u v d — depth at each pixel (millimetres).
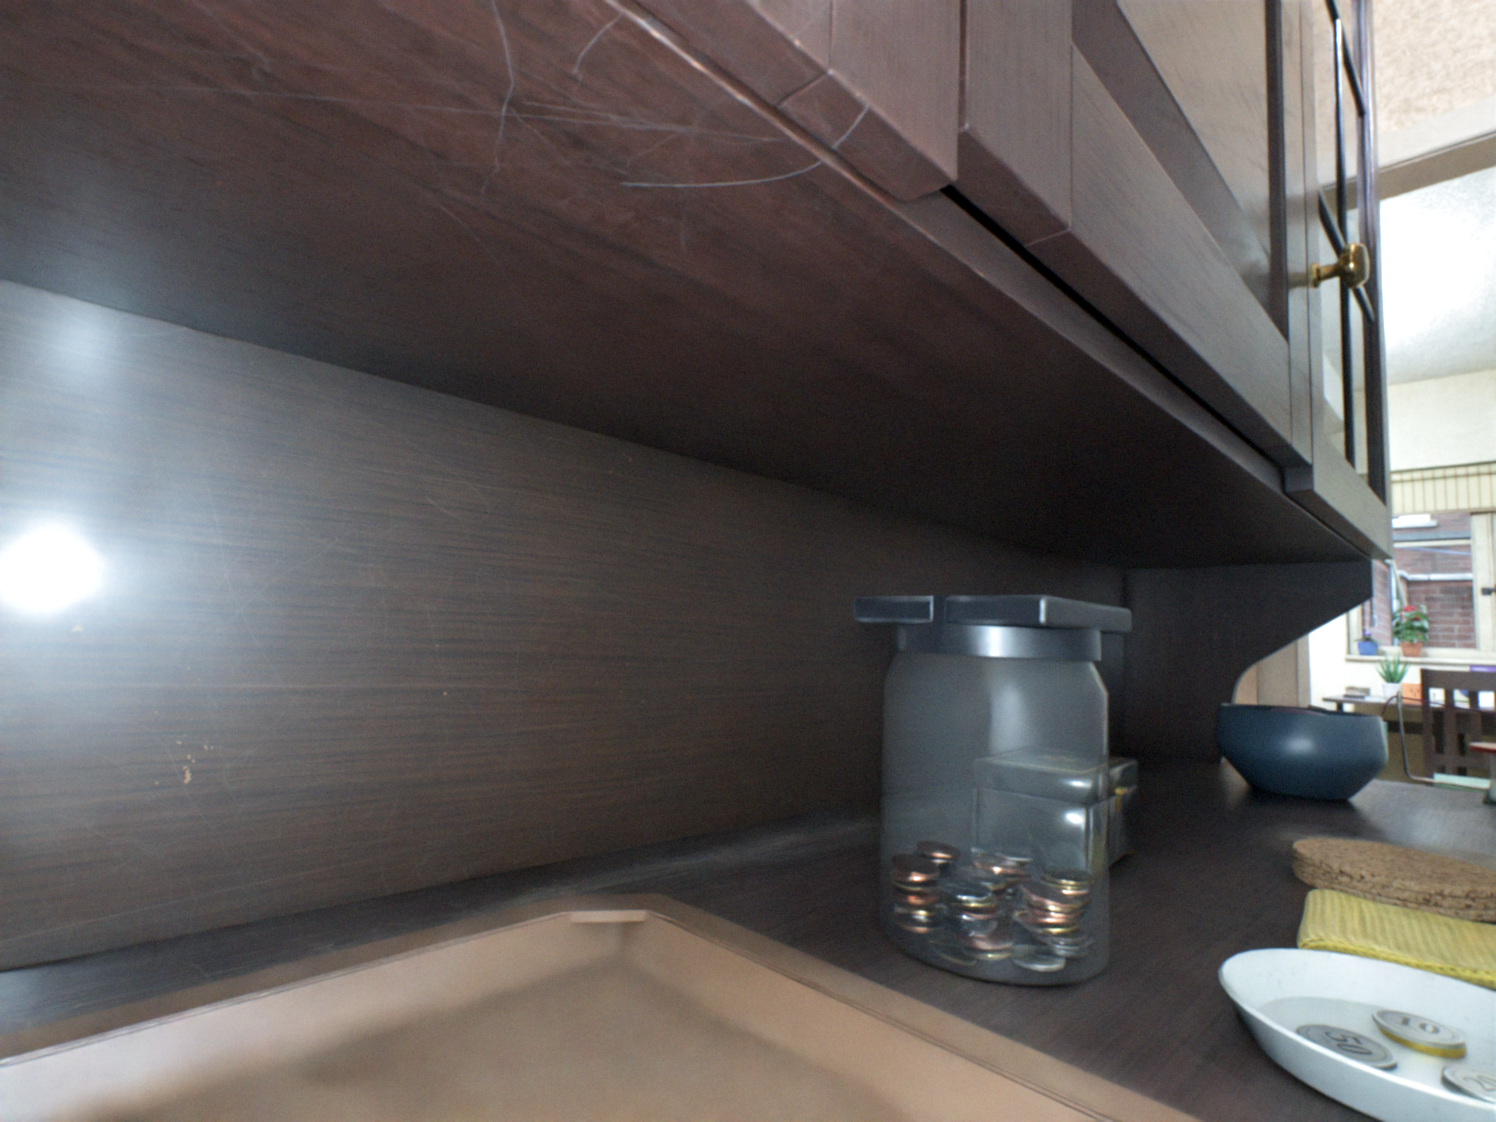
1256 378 438
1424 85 1696
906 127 187
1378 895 429
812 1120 210
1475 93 1632
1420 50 1707
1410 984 292
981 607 320
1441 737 3490
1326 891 405
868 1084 224
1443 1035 261
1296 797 762
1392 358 3970
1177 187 369
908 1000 246
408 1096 212
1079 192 263
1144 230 310
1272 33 529
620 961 304
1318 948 339
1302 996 297
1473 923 369
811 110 179
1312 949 340
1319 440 574
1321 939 340
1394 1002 291
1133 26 313
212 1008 224
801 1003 252
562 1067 230
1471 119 1618
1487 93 1618
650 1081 224
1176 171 365
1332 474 610
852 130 185
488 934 287
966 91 210
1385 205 2657
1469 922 371
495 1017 257
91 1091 198
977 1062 213
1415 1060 253
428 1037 243
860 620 366
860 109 178
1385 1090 219
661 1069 231
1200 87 382
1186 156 371
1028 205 244
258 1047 225
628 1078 225
